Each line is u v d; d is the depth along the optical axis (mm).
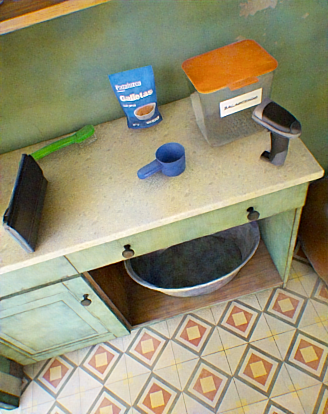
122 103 1013
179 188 898
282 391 1228
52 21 883
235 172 894
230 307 1448
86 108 1092
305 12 1011
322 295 1404
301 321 1359
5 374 1337
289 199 927
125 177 963
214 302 1406
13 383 1371
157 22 941
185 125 1049
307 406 1187
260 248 1511
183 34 982
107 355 1427
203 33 992
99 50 964
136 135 1066
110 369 1391
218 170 910
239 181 873
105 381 1367
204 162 938
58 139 1133
